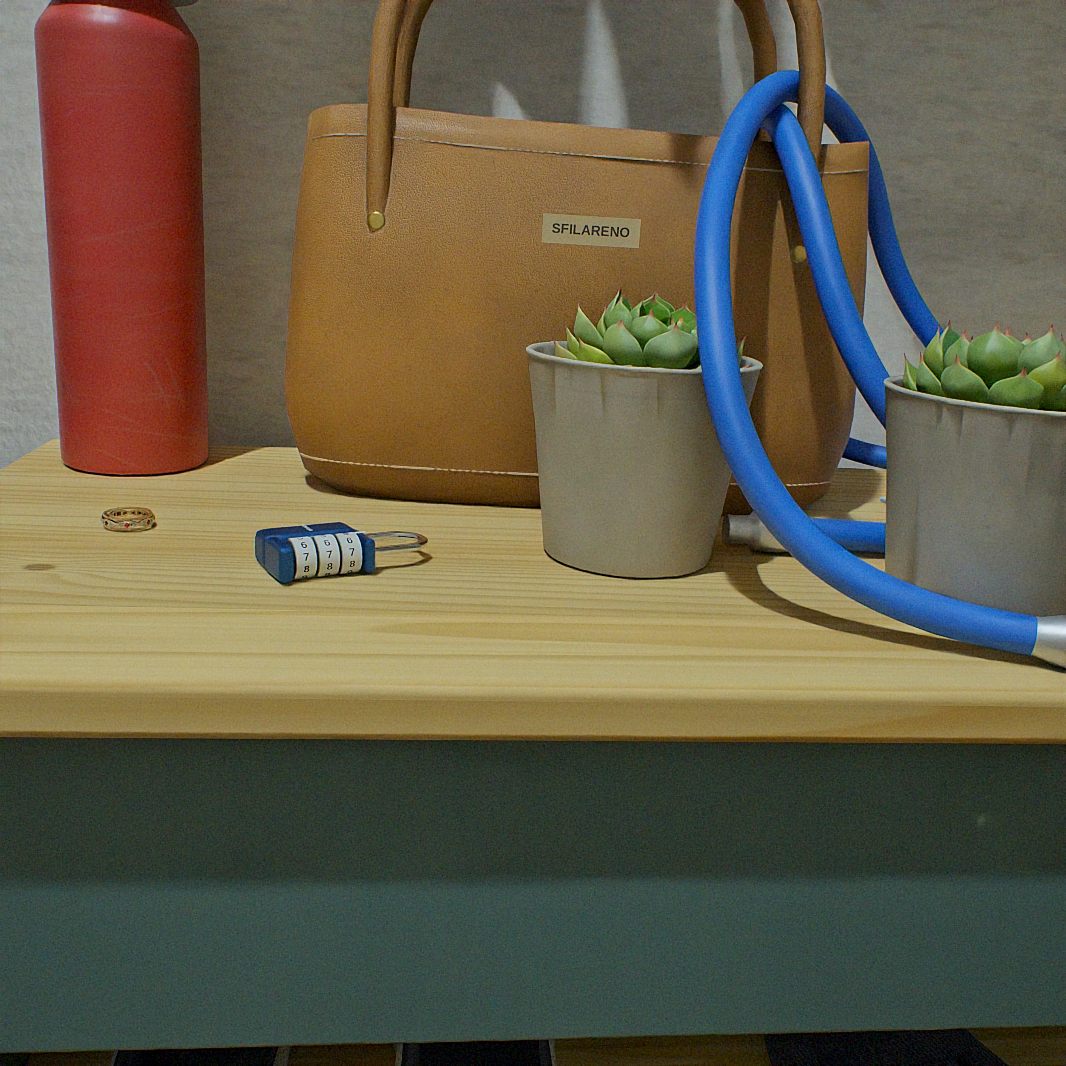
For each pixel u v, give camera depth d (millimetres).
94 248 475
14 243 582
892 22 596
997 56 607
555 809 330
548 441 400
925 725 319
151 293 487
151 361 495
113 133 463
